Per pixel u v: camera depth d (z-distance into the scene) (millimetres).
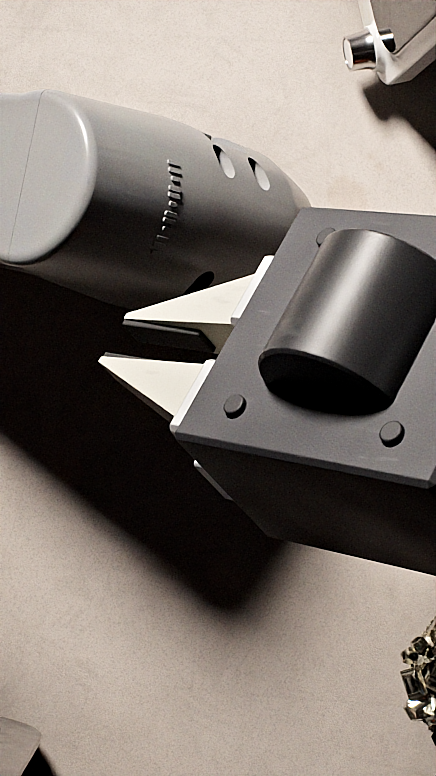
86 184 632
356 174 778
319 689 776
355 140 778
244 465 456
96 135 637
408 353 433
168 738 776
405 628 776
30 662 777
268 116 778
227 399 458
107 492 777
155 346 778
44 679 777
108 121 647
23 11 780
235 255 691
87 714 776
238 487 473
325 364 427
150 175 652
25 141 653
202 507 777
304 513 465
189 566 777
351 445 428
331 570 776
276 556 777
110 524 777
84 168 632
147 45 779
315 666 776
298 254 480
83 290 676
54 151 643
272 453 441
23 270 658
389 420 427
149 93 779
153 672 776
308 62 779
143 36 779
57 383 778
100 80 779
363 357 427
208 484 777
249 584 777
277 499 466
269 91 779
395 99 778
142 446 777
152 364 514
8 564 777
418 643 719
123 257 656
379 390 427
